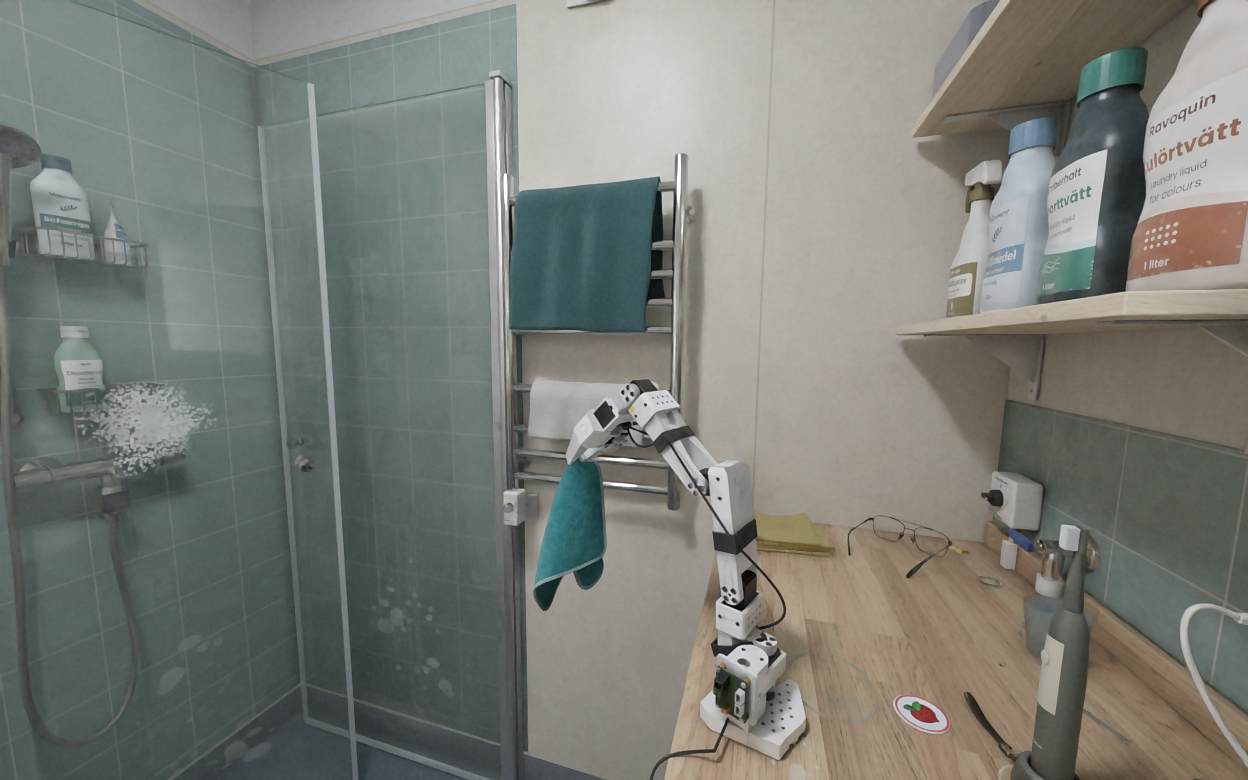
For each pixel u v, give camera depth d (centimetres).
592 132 103.5
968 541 88.7
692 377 102.6
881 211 88.0
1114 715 46.8
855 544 86.9
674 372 94.8
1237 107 31.9
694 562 107.0
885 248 88.5
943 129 79.9
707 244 98.5
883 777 39.8
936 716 46.3
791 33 89.4
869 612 64.6
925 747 42.9
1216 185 33.2
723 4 92.6
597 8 100.3
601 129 102.8
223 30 123.7
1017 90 67.6
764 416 98.7
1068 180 48.4
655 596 111.0
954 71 64.6
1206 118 33.6
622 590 113.5
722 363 100.2
